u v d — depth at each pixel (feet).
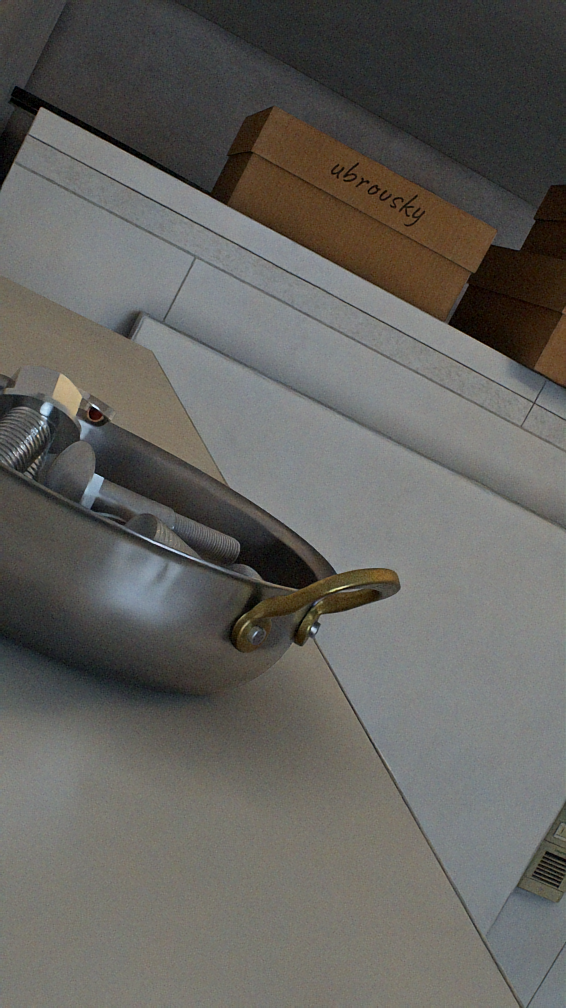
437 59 10.193
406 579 6.613
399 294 6.558
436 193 14.672
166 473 1.581
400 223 6.467
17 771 0.953
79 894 0.833
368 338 6.513
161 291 6.305
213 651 1.208
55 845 0.878
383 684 6.723
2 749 0.975
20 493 1.126
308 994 0.858
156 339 6.147
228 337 6.405
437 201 6.468
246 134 6.870
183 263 6.291
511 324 6.928
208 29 13.900
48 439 1.378
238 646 1.207
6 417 1.354
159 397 3.343
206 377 6.225
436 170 14.614
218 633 1.199
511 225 14.886
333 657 6.647
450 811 6.949
